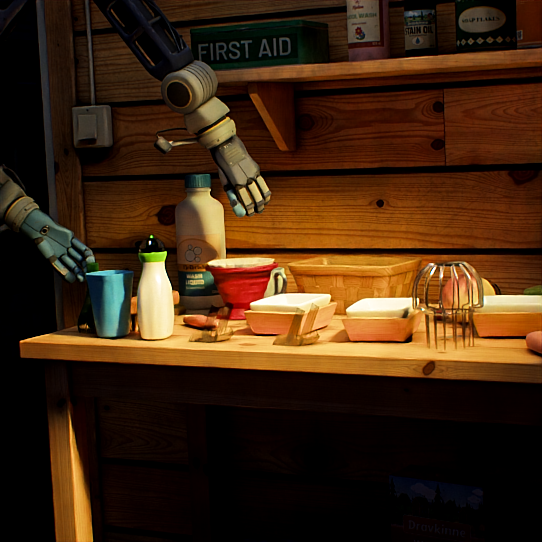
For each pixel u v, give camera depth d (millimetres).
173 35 2099
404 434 2279
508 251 2167
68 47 2496
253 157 2352
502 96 2126
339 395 1807
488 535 2009
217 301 2285
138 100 2451
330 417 2342
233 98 2376
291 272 2159
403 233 2235
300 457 2380
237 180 2104
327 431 2348
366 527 2335
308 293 2153
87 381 2005
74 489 2029
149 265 1950
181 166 2424
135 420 2541
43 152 4499
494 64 1954
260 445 2417
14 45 4232
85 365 2003
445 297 1971
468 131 2160
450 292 1962
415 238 2226
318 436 2358
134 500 2565
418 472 2091
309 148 2298
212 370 1898
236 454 2443
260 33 2150
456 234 2191
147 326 1949
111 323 1987
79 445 2039
